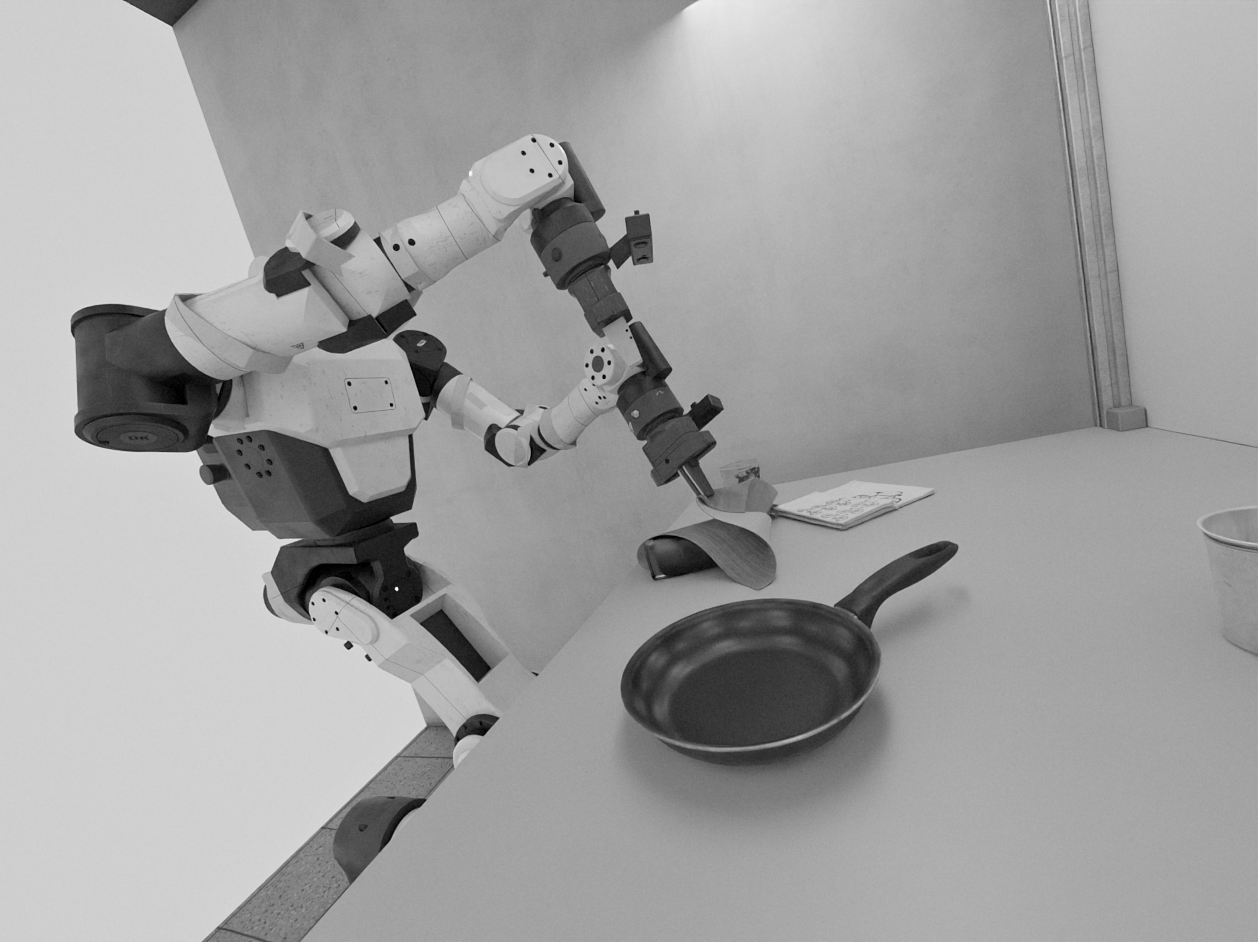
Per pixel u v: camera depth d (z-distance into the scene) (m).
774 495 0.829
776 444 1.230
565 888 0.265
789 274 1.129
